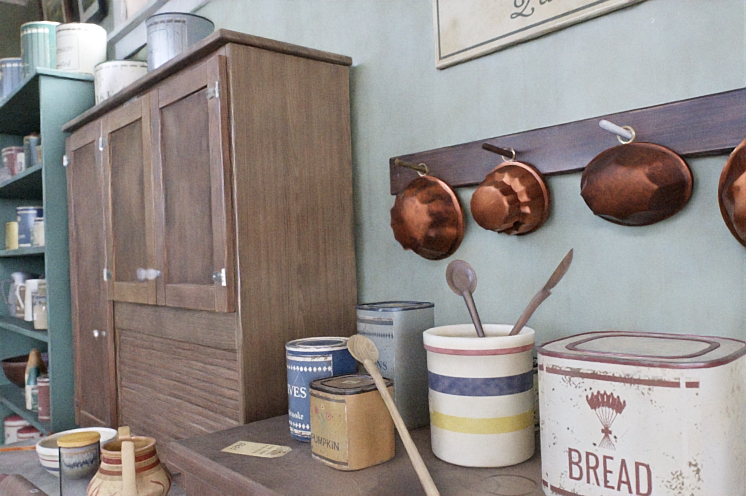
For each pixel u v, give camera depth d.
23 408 2.432
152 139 1.462
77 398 1.961
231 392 1.257
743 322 0.839
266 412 1.243
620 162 0.886
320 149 1.350
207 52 1.275
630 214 0.889
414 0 1.290
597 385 0.652
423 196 1.184
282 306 1.275
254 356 1.230
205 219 1.282
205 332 1.323
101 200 1.744
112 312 1.742
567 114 1.030
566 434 0.679
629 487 0.631
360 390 0.830
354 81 1.441
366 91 1.410
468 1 1.158
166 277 1.431
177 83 1.353
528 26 1.061
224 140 1.214
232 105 1.215
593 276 1.002
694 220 0.883
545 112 1.062
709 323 0.871
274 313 1.262
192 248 1.331
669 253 0.911
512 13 1.085
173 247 1.404
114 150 1.677
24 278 2.898
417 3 1.283
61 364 2.069
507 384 0.820
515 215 1.026
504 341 0.814
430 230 1.173
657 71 0.917
